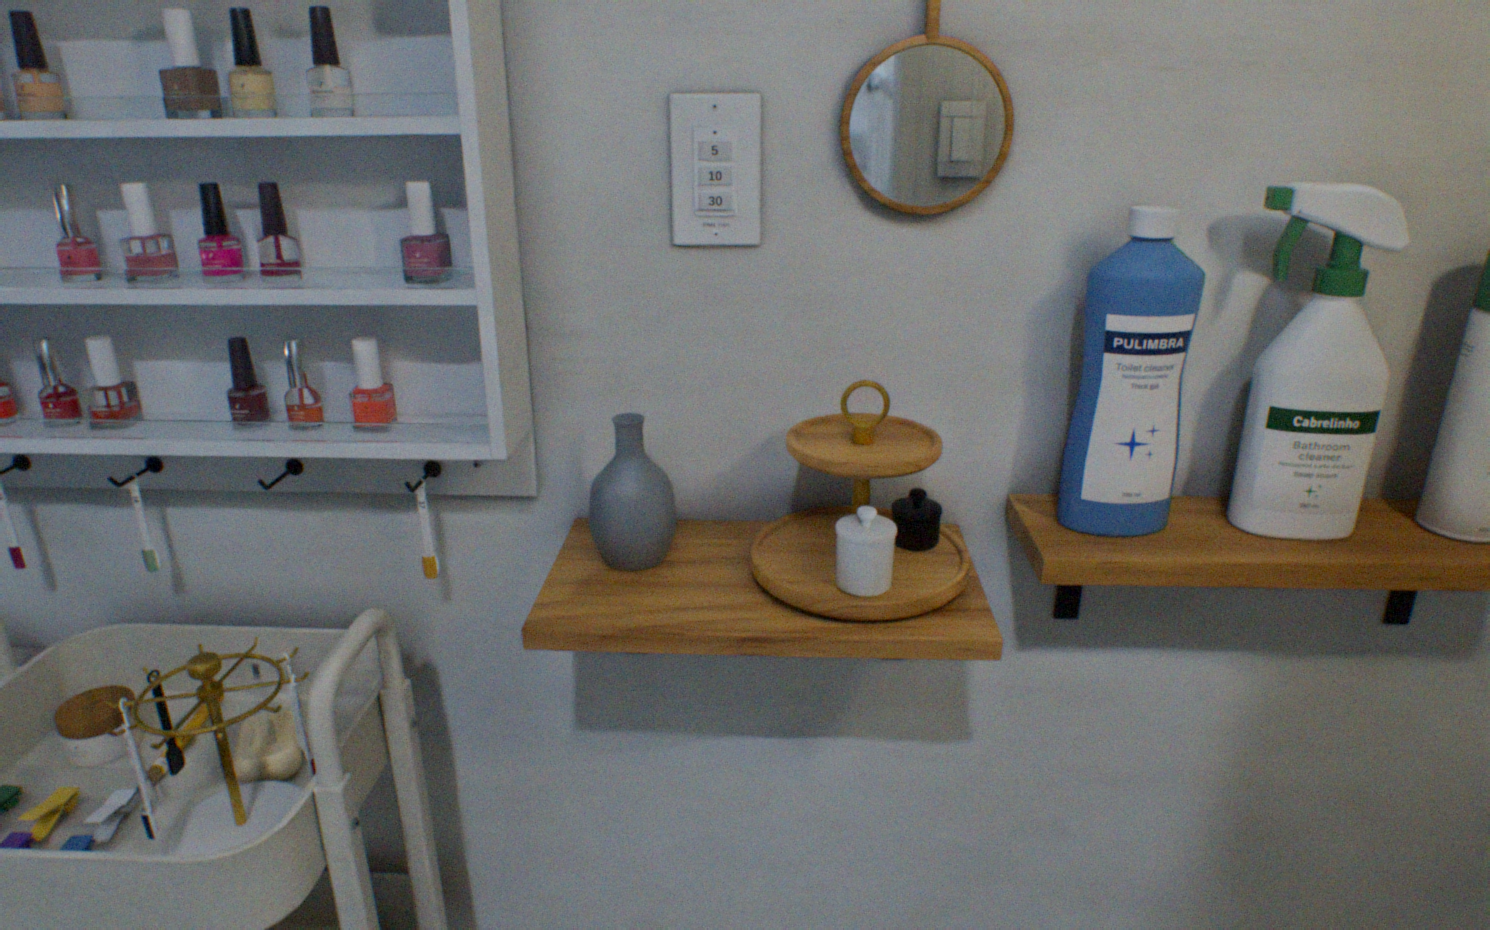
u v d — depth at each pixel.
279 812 0.738
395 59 0.724
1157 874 0.967
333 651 0.695
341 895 0.713
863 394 0.808
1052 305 0.774
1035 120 0.727
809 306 0.785
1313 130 0.718
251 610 0.914
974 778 0.937
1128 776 0.928
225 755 0.702
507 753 0.956
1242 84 0.710
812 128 0.737
